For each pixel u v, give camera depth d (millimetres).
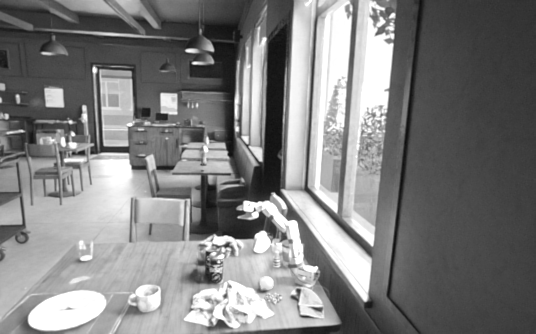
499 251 624
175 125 7297
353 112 1713
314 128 2398
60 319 1153
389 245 1007
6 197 3274
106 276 1461
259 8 4053
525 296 573
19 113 8569
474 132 686
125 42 7607
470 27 699
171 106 9089
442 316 779
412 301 897
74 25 6941
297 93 2392
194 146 5683
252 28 4799
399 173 956
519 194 584
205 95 9159
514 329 594
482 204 665
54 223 4083
